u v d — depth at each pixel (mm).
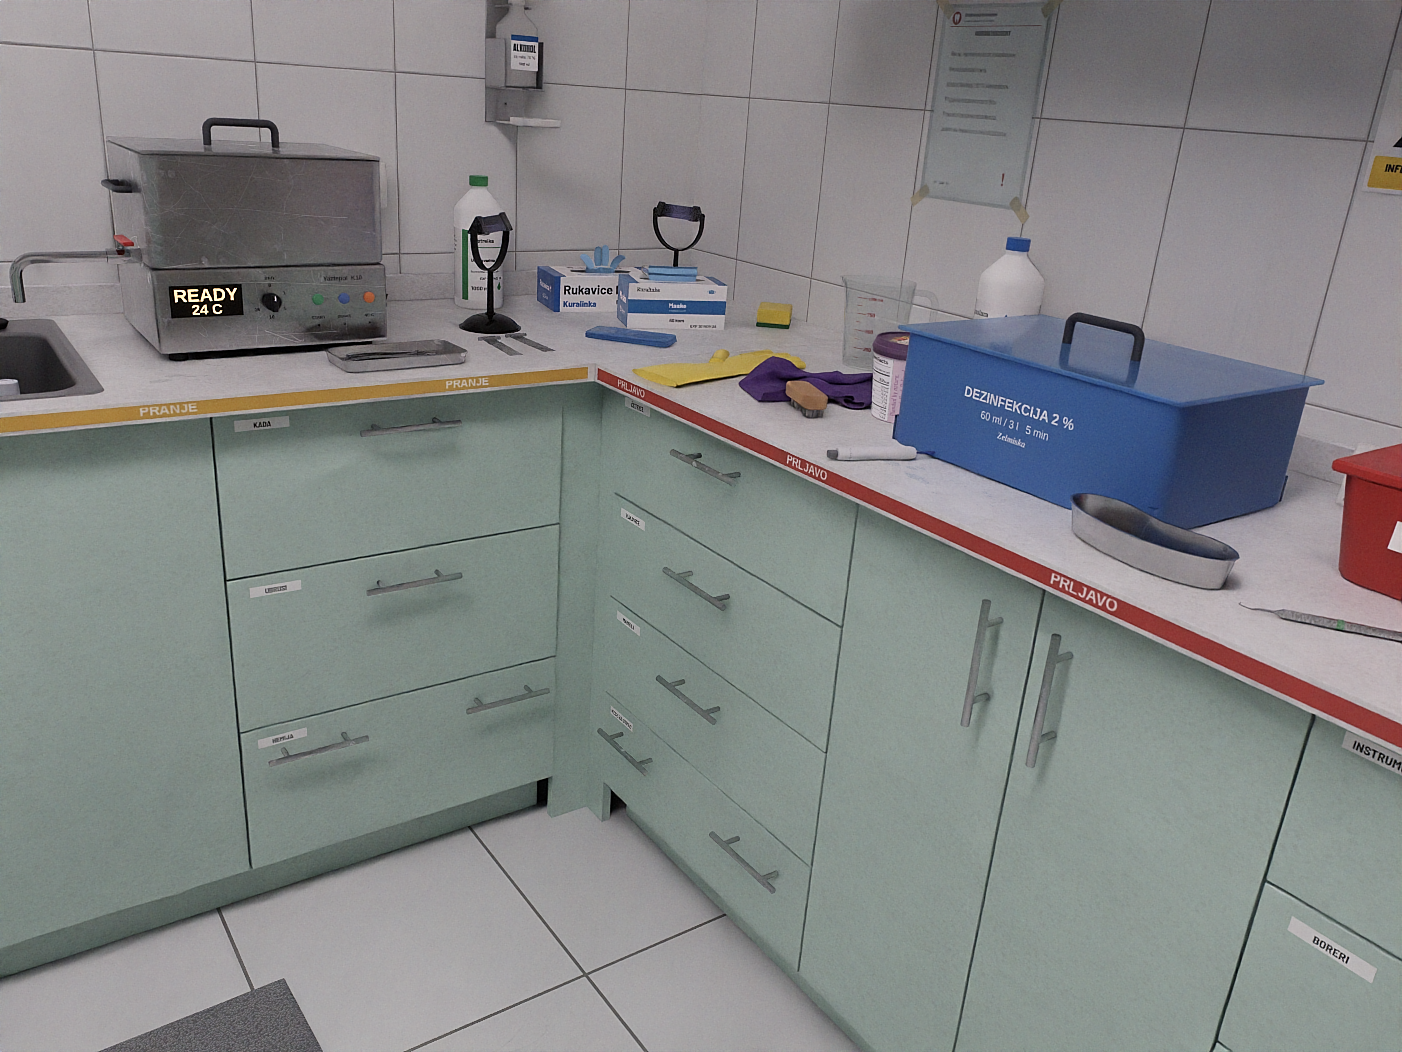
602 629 2031
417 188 2162
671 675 1841
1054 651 1147
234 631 1656
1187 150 1567
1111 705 1141
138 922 1788
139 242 1611
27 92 1760
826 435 1507
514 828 2116
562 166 2320
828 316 2224
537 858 2039
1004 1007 1331
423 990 1726
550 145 2290
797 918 1651
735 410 1596
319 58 1986
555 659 2019
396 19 2038
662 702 1878
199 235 1591
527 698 1967
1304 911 1003
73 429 1407
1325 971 995
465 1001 1711
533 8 2176
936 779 1367
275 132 1728
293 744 1773
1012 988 1315
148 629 1583
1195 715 1064
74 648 1534
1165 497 1195
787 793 1625
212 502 1576
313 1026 1647
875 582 1403
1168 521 1211
